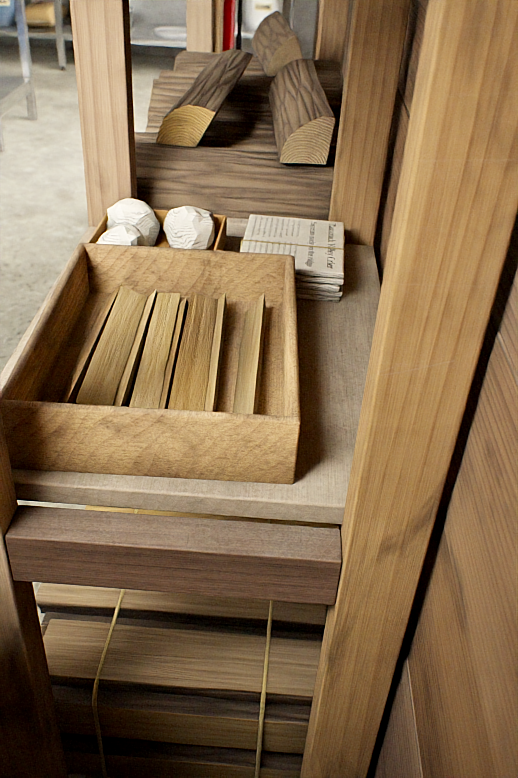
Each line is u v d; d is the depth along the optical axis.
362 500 0.607
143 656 0.966
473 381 0.572
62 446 0.675
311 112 1.171
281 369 0.831
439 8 0.401
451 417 0.554
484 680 0.494
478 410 0.553
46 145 3.696
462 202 0.459
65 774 0.960
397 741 0.753
